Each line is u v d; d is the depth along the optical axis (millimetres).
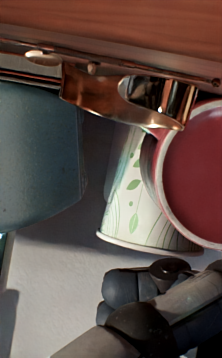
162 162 454
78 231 790
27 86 443
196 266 792
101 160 784
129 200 601
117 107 404
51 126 446
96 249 791
